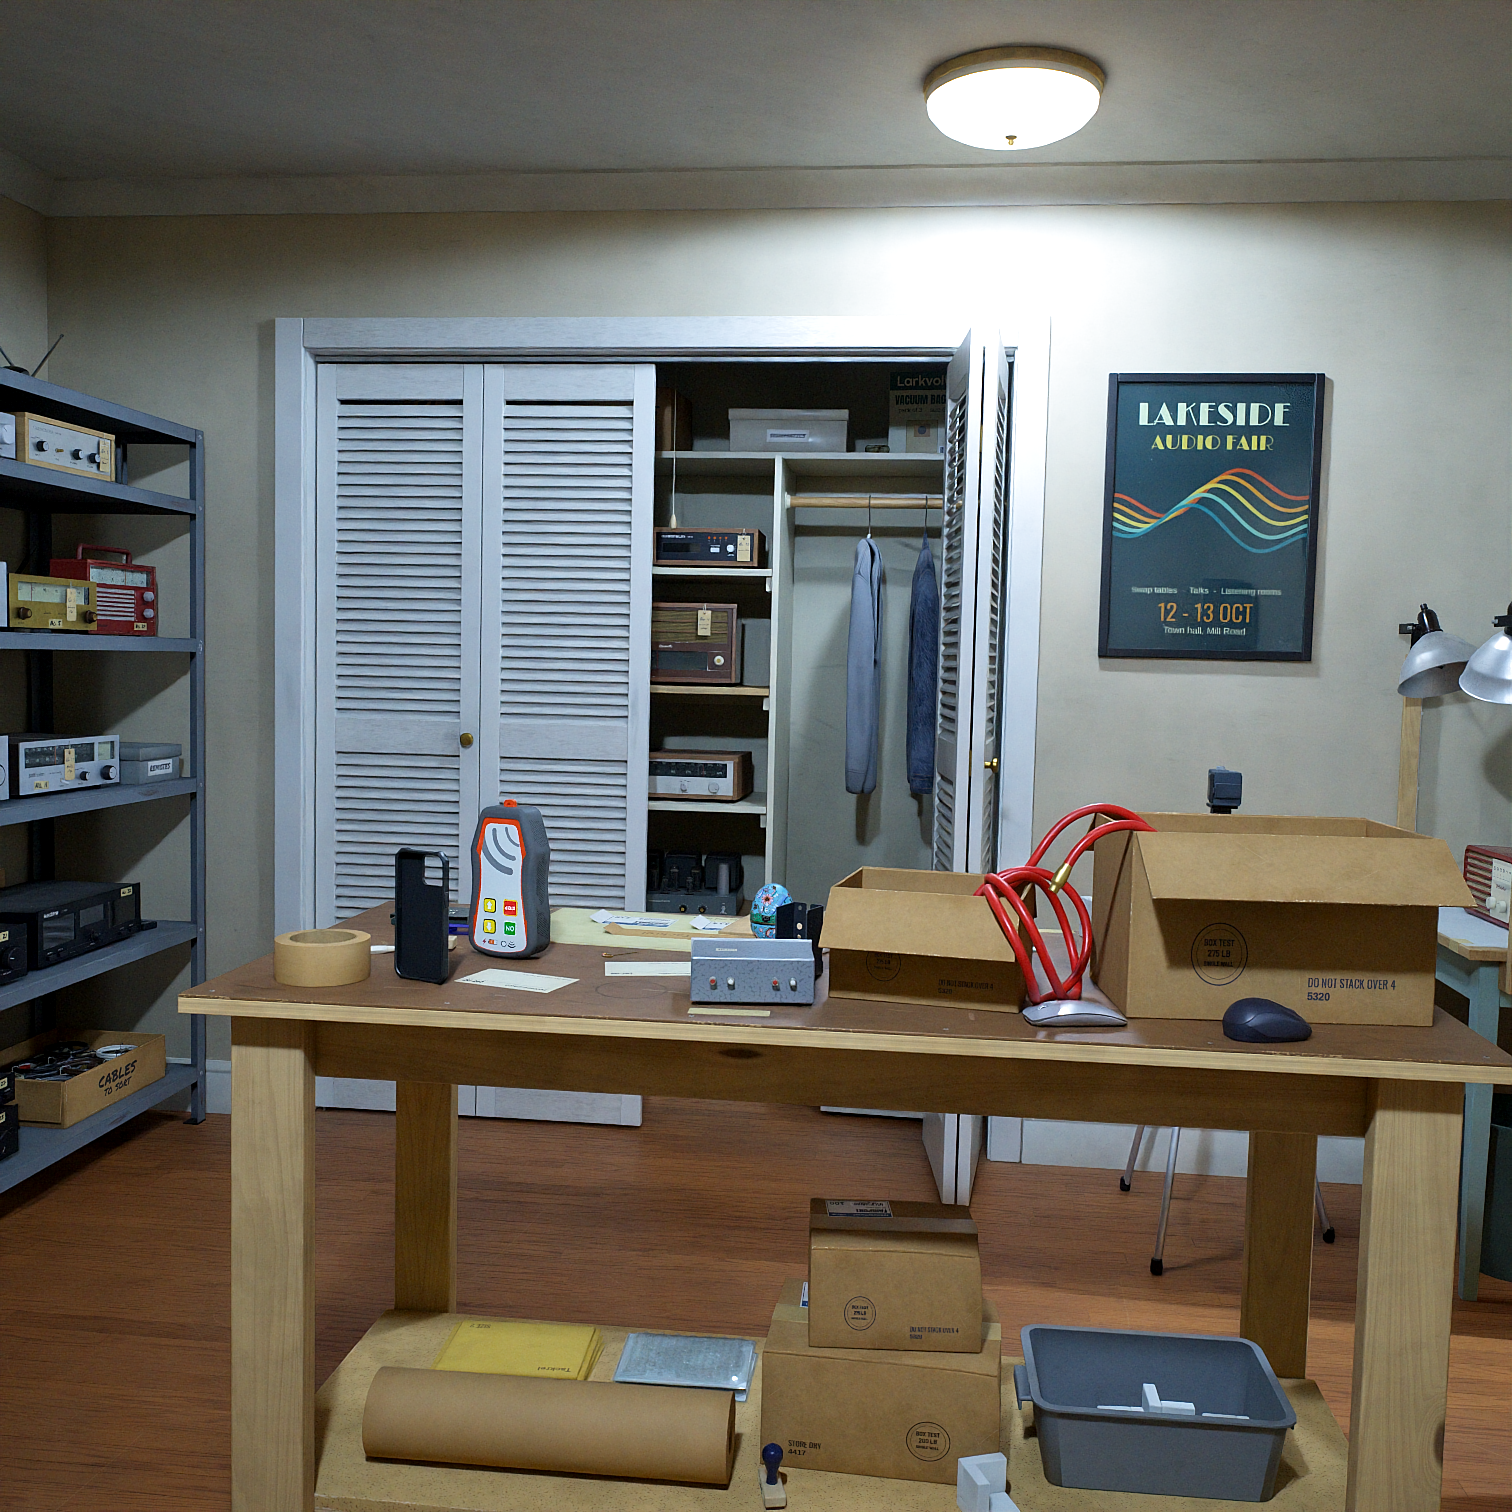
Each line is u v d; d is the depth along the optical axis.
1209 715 3.498
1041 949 1.564
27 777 3.093
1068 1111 1.582
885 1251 1.787
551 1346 2.045
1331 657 3.457
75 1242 2.993
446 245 3.639
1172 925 1.592
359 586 3.792
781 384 4.358
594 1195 3.321
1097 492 3.495
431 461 3.729
